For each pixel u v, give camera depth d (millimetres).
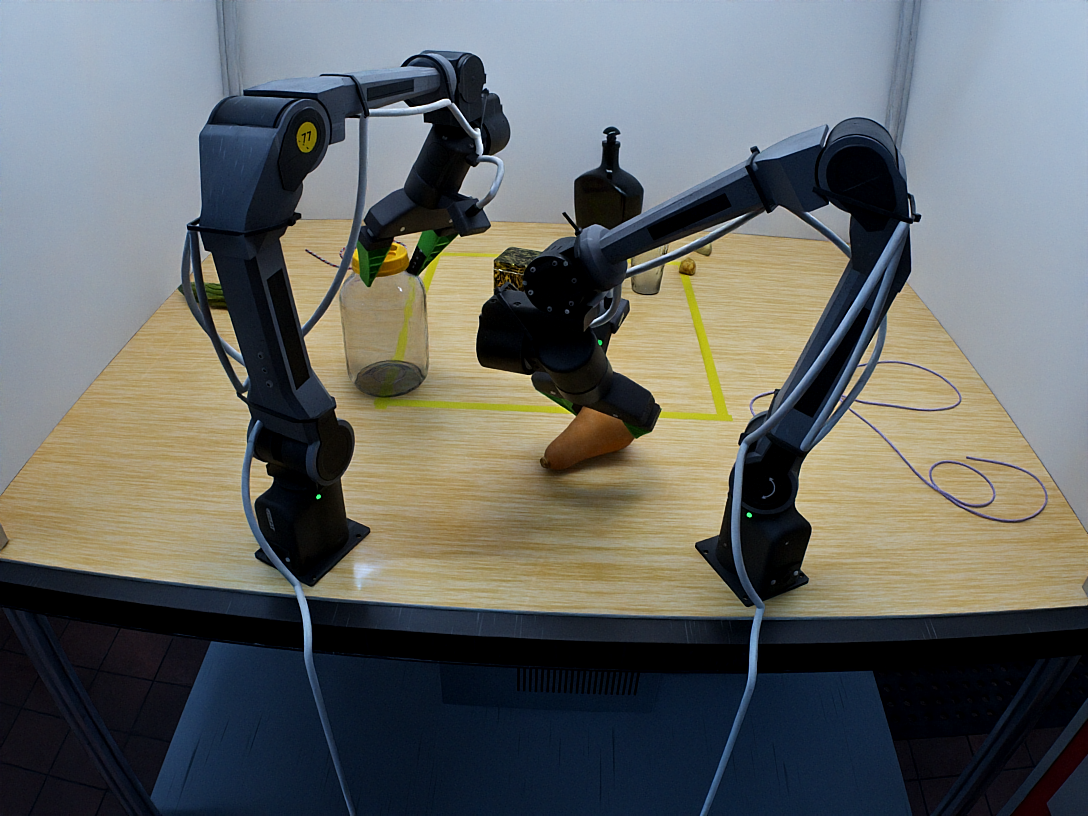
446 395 1034
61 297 951
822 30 1319
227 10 1315
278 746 1280
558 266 675
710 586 758
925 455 941
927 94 1261
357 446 938
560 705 1363
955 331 1200
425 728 1332
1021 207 975
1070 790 426
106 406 998
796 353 1150
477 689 1348
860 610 728
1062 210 869
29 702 1539
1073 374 858
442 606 734
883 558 788
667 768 1269
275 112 547
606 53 1377
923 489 884
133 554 769
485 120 841
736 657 713
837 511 852
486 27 1359
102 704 1565
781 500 689
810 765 1261
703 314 1246
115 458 903
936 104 1228
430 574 767
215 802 1173
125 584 736
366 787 1225
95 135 985
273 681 1399
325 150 594
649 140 1464
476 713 1363
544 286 690
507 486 882
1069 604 717
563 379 743
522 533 819
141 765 1448
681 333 1190
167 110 1192
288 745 1284
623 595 748
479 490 875
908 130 1359
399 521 830
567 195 1534
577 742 1315
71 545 773
